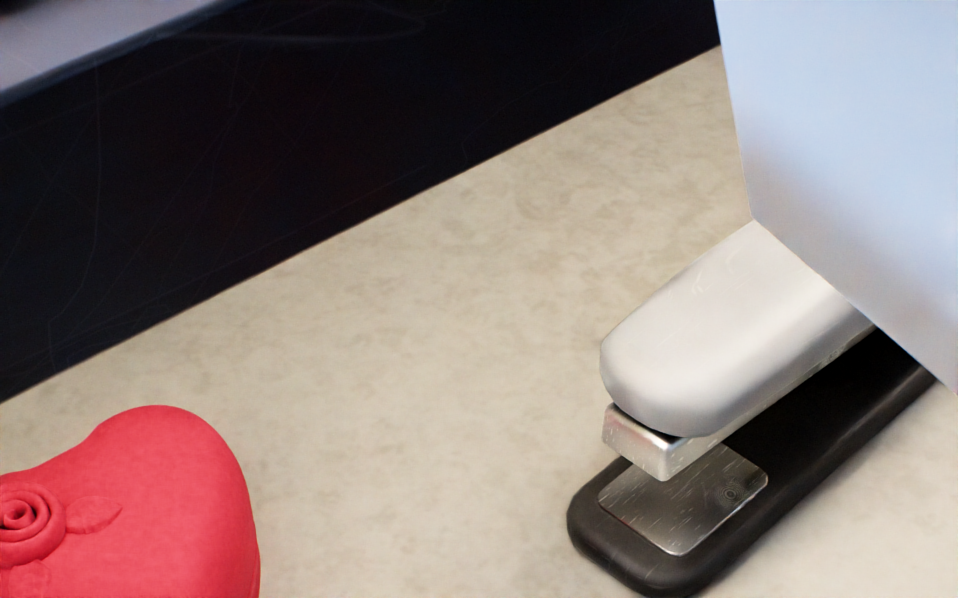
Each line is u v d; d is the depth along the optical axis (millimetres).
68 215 186
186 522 379
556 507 433
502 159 515
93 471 387
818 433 438
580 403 454
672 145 520
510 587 417
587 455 443
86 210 187
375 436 447
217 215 200
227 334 469
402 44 202
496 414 452
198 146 192
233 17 185
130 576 370
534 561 422
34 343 194
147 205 192
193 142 191
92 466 388
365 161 209
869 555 424
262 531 427
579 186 508
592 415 452
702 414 378
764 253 402
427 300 478
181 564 373
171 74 184
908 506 434
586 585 418
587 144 520
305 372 461
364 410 452
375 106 205
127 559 372
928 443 447
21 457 442
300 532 427
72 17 181
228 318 473
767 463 431
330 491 435
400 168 214
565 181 509
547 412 452
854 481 439
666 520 418
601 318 474
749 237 407
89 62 177
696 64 545
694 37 234
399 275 484
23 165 179
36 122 177
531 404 454
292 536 426
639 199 505
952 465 442
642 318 390
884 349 456
